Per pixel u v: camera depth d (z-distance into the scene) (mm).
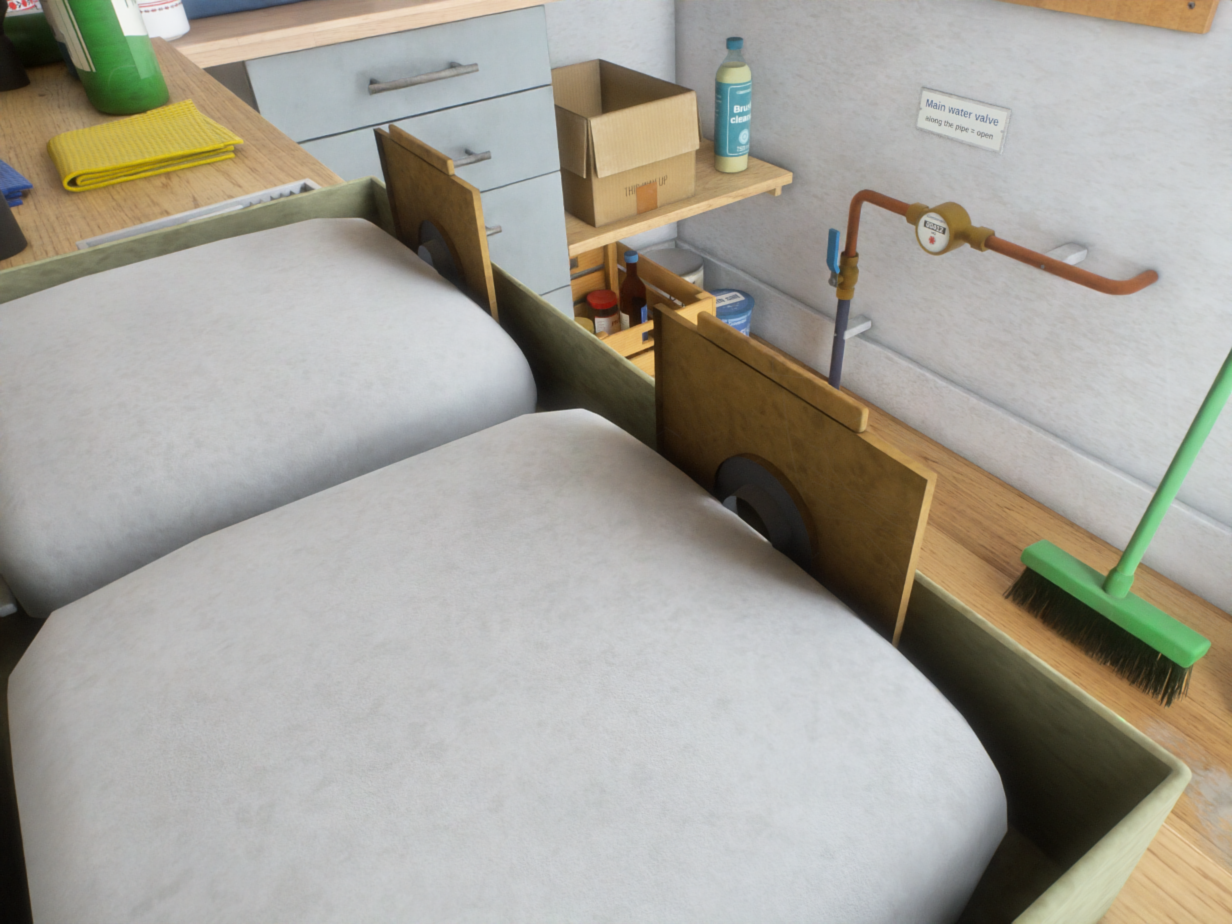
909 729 189
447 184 355
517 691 193
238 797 177
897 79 1548
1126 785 190
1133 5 1176
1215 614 1401
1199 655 1219
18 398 303
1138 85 1224
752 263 2083
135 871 167
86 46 754
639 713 188
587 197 1629
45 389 306
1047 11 1288
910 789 179
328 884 162
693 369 253
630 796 173
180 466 278
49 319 347
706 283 2240
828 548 231
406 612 213
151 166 663
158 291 359
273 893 162
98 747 190
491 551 229
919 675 206
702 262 2134
